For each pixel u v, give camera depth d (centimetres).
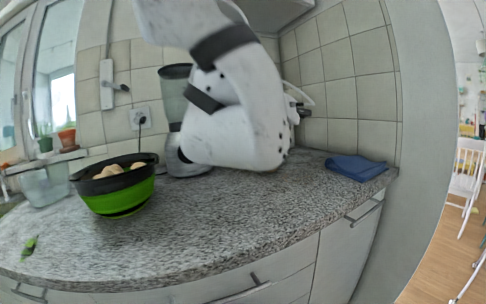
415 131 36.4
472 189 67.3
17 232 12.6
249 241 24.5
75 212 29.9
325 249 37.6
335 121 64.7
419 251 34.2
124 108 61.4
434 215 31.2
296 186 42.0
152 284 17.2
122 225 27.9
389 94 42.0
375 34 39.8
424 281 58.1
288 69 84.6
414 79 33.3
